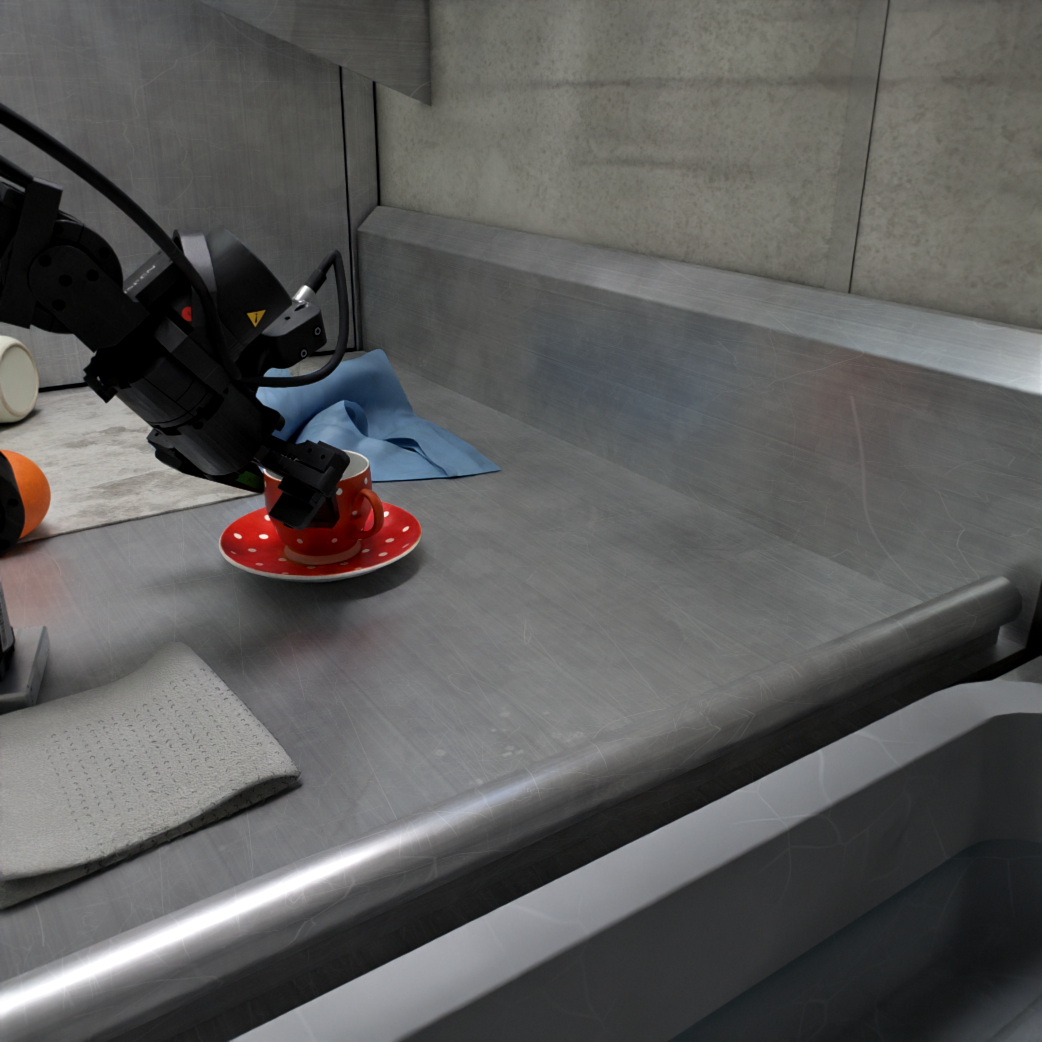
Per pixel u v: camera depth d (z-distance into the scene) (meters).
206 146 1.238
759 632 0.685
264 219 1.308
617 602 0.724
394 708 0.594
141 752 0.534
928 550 0.718
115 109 1.168
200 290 0.549
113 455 0.999
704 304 0.862
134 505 0.877
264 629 0.680
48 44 1.109
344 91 1.316
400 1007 0.244
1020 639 0.673
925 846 0.355
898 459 0.723
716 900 0.293
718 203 0.875
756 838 0.302
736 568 0.779
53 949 0.423
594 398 1.010
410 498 0.908
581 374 1.019
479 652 0.655
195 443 0.618
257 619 0.693
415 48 1.199
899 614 0.609
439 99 1.215
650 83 0.913
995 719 0.364
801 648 0.666
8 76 1.098
